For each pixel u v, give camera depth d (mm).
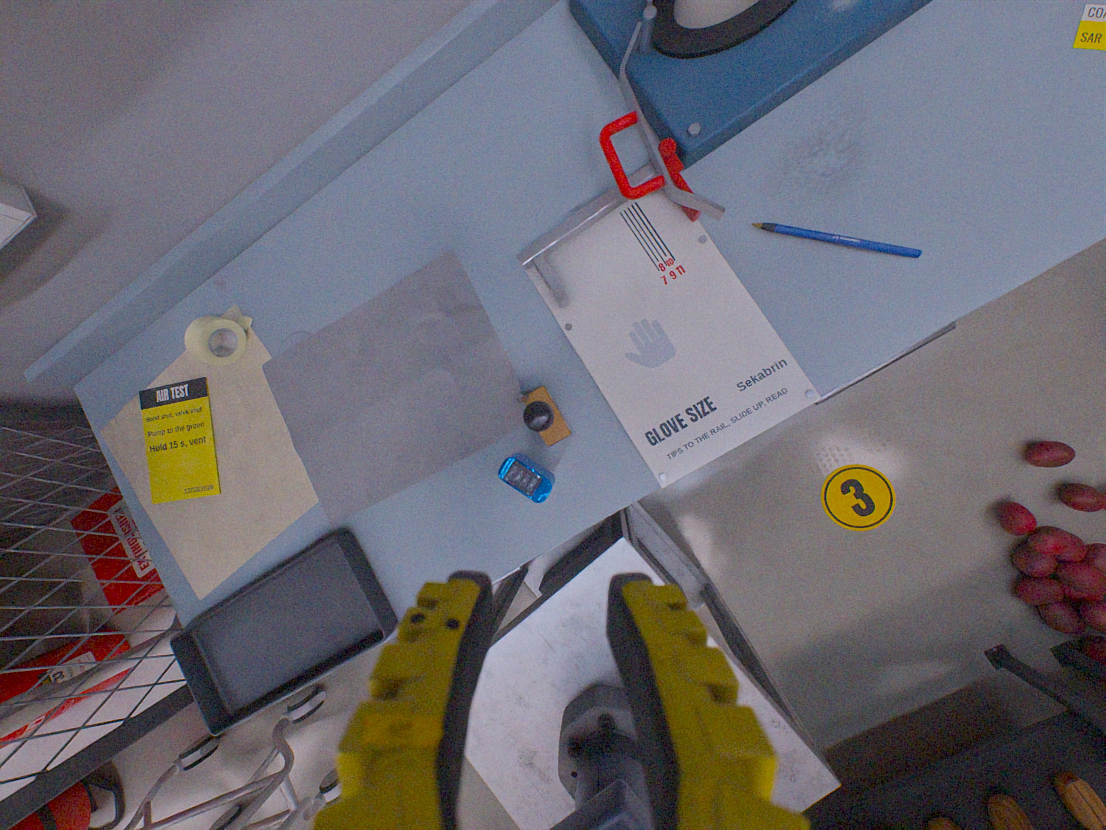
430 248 434
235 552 469
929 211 350
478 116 426
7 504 704
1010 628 1079
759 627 1191
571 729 538
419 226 436
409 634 93
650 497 1254
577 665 583
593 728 533
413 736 68
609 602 114
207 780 1529
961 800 933
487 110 425
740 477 1208
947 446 1113
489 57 426
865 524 1145
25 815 352
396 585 434
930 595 1114
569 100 409
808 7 342
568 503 402
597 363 393
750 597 1197
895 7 331
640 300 387
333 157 434
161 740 1571
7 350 451
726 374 371
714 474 1221
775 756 66
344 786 67
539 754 590
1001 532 1087
